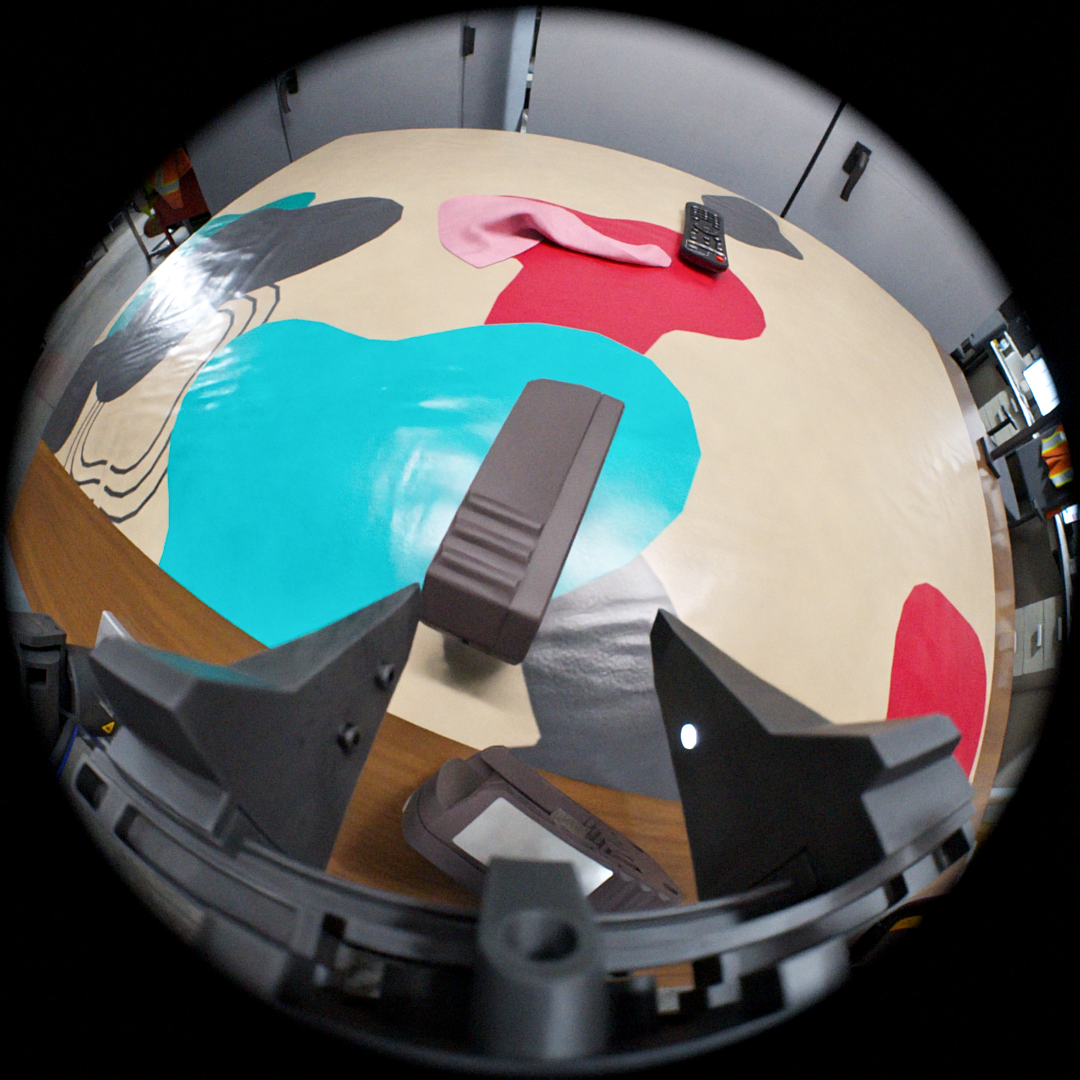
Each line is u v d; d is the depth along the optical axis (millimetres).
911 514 262
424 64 345
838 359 309
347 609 195
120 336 242
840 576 231
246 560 195
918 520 261
